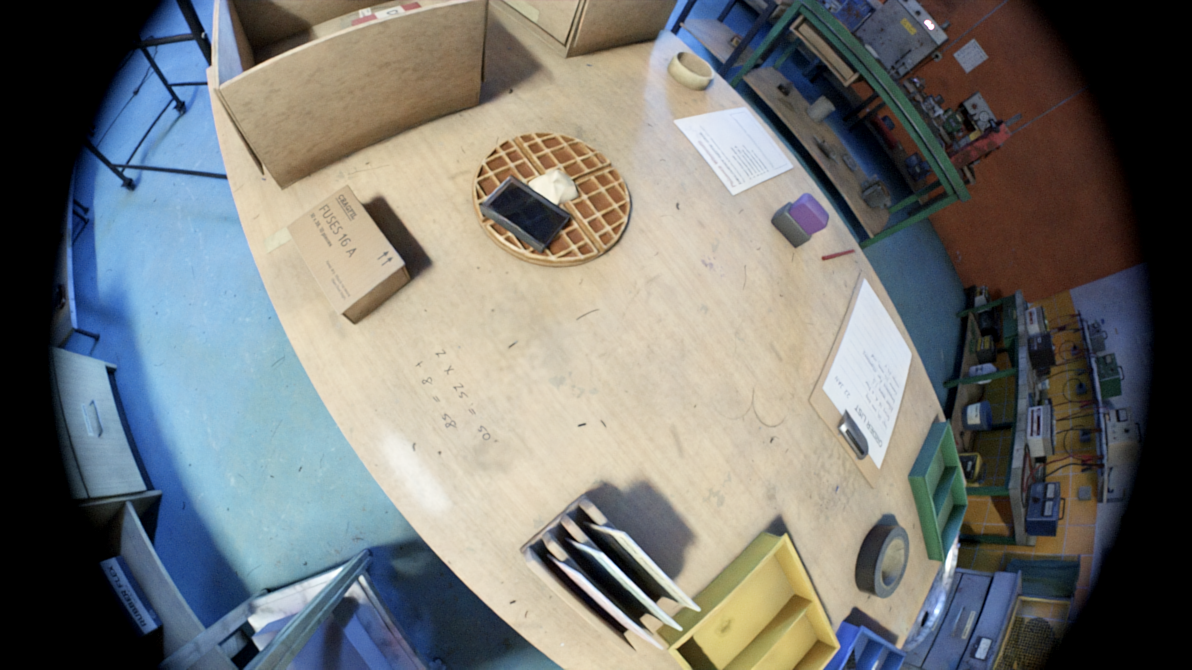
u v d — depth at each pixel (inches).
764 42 59.24
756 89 68.79
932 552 17.86
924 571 17.96
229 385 31.50
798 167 22.13
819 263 19.91
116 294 24.74
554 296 13.79
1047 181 61.31
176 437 26.54
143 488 20.24
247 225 10.15
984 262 98.90
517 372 12.64
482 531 10.86
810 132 71.33
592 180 15.04
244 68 8.74
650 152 17.43
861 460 17.19
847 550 15.65
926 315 87.75
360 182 12.23
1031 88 49.82
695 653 11.65
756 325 16.77
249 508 28.97
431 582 34.92
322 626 22.12
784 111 69.69
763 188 19.84
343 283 9.85
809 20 51.01
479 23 10.34
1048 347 53.90
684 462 13.83
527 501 11.62
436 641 32.70
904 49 68.20
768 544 13.07
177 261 30.65
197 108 34.27
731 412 15.10
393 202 12.53
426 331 11.92
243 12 8.66
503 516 11.23
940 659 28.55
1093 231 51.59
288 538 30.05
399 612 32.40
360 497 34.89
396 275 10.90
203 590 22.49
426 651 31.83
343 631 22.78
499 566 10.70
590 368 13.55
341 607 24.99
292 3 10.47
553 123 15.95
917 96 73.83
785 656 12.77
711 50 69.51
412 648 27.93
